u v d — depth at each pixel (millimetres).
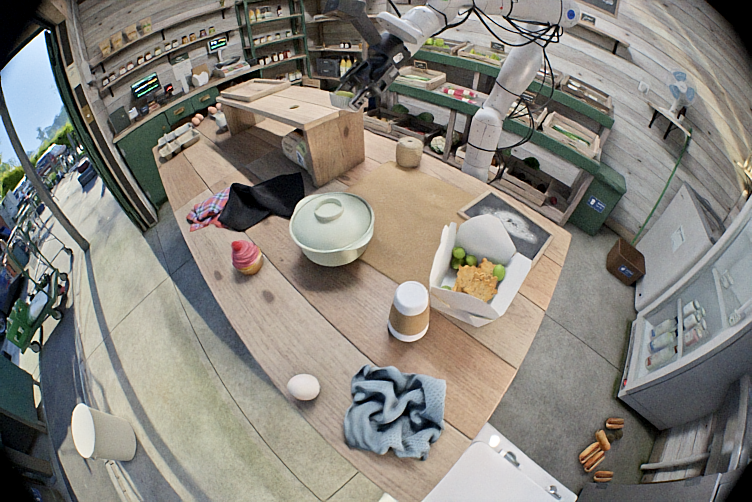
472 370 358
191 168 756
